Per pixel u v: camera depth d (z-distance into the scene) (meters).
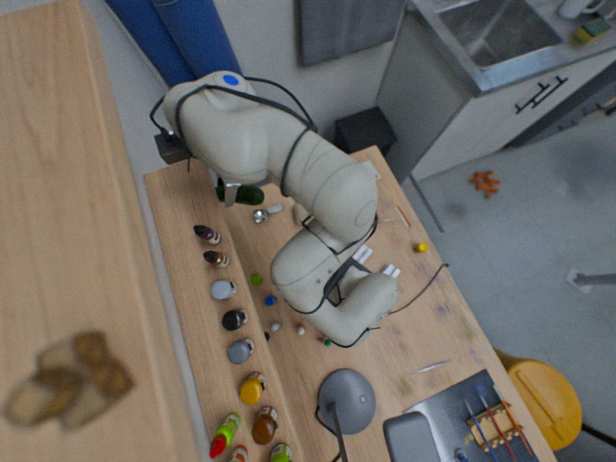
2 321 0.142
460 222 1.592
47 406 0.098
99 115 0.183
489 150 1.577
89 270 0.150
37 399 0.097
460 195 1.646
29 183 0.167
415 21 0.943
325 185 0.214
